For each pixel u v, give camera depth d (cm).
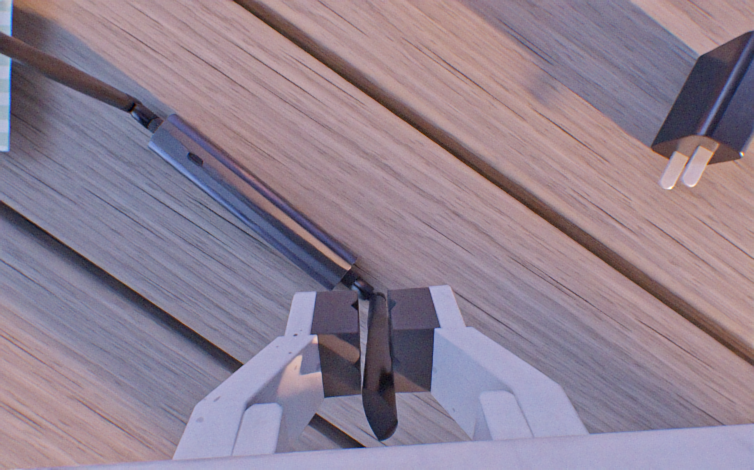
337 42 18.2
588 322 18.8
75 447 19.1
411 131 18.4
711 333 21.5
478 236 18.6
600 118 18.3
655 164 18.4
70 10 18.1
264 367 6.9
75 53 18.2
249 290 18.7
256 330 18.8
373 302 16.0
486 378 6.8
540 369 18.9
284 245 17.3
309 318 8.2
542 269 18.7
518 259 18.7
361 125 18.4
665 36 18.2
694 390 18.9
